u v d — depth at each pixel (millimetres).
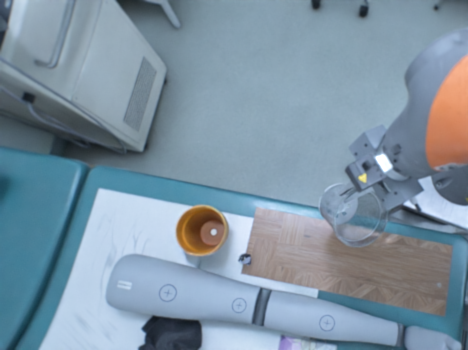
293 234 1031
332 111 1853
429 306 995
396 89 1876
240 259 949
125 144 1632
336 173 1790
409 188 526
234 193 1060
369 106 1858
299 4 1970
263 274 1010
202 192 1057
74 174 1067
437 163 424
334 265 1015
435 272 1012
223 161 1800
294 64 1902
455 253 1025
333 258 1019
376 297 999
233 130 1832
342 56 1911
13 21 1039
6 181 1062
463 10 1964
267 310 899
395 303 996
